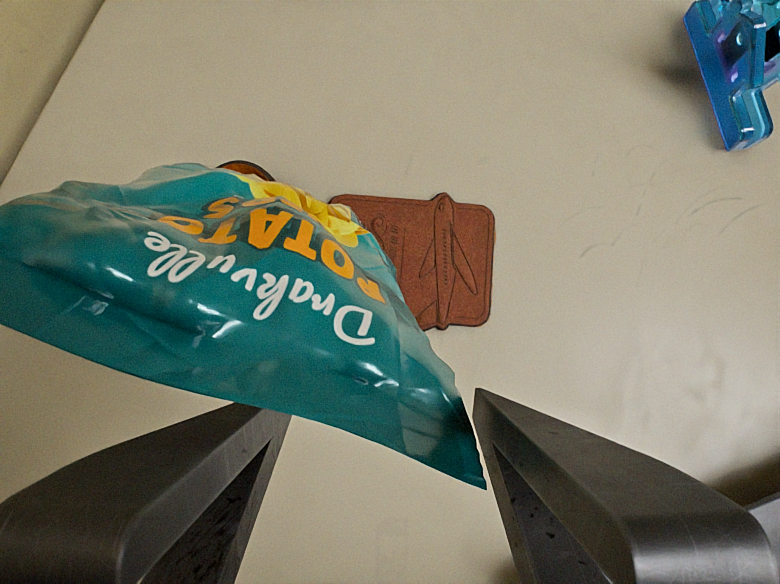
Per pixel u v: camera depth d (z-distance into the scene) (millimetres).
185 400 306
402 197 330
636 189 331
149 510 70
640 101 343
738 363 311
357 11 354
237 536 106
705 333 315
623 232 326
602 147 337
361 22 353
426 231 321
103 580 64
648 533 67
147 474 80
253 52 348
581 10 355
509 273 321
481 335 314
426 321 311
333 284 133
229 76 345
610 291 319
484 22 353
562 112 341
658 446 302
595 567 101
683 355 312
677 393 308
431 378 130
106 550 64
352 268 149
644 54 349
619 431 304
